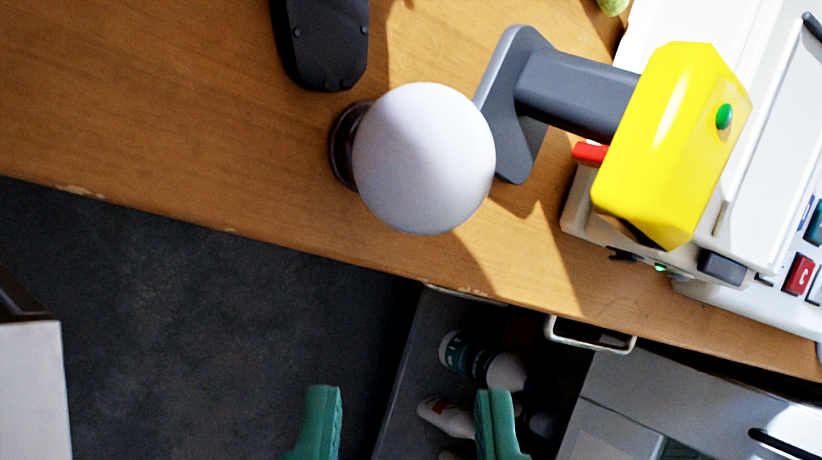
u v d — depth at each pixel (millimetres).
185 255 1397
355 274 1647
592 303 668
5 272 481
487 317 1723
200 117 400
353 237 488
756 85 491
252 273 1495
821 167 583
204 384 1524
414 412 1696
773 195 556
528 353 1861
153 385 1457
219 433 1590
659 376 1160
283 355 1613
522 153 534
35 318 409
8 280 466
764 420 1042
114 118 375
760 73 488
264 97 417
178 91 389
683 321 772
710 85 397
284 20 393
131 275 1351
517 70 503
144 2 364
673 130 400
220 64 396
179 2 373
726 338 840
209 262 1431
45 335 410
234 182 425
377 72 454
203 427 1561
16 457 426
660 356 1160
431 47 470
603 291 671
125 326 1379
